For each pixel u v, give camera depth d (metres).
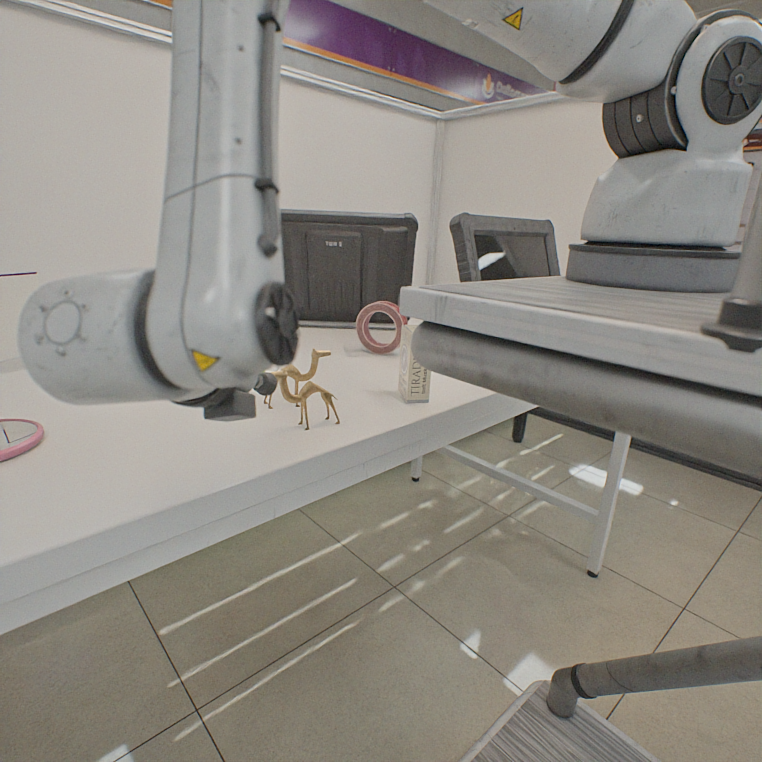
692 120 0.441
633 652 1.234
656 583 1.484
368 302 1.211
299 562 1.514
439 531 1.698
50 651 1.171
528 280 0.528
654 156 0.479
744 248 0.255
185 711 1.041
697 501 1.961
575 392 0.322
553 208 1.409
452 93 5.272
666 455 1.918
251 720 1.027
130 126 1.026
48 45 0.902
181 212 0.261
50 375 0.263
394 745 0.989
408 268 1.168
